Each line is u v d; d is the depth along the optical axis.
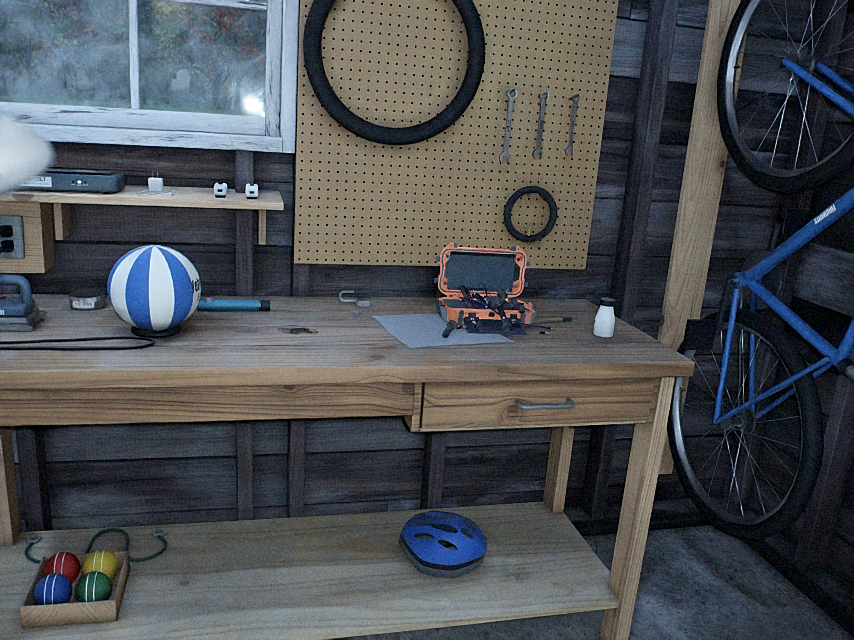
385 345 1.701
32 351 1.490
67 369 1.406
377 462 2.424
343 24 1.911
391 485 2.461
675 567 2.442
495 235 2.178
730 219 2.488
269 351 1.600
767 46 2.339
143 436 2.211
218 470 2.299
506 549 2.171
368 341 1.721
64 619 1.706
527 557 2.137
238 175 1.971
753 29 2.311
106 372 1.420
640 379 1.745
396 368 1.564
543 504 2.449
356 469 2.413
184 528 2.155
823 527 2.304
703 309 2.566
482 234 2.168
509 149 2.114
